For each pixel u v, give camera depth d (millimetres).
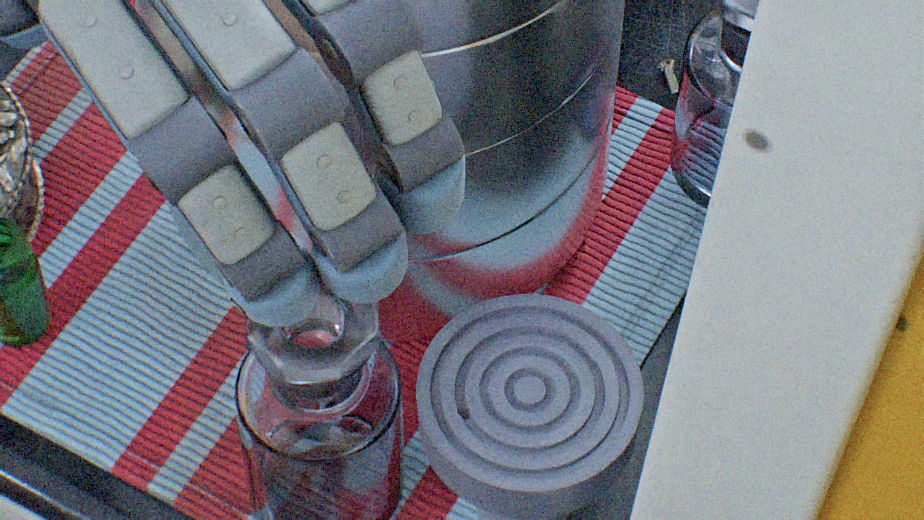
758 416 460
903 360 433
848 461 469
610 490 719
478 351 655
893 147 377
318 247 363
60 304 752
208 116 347
